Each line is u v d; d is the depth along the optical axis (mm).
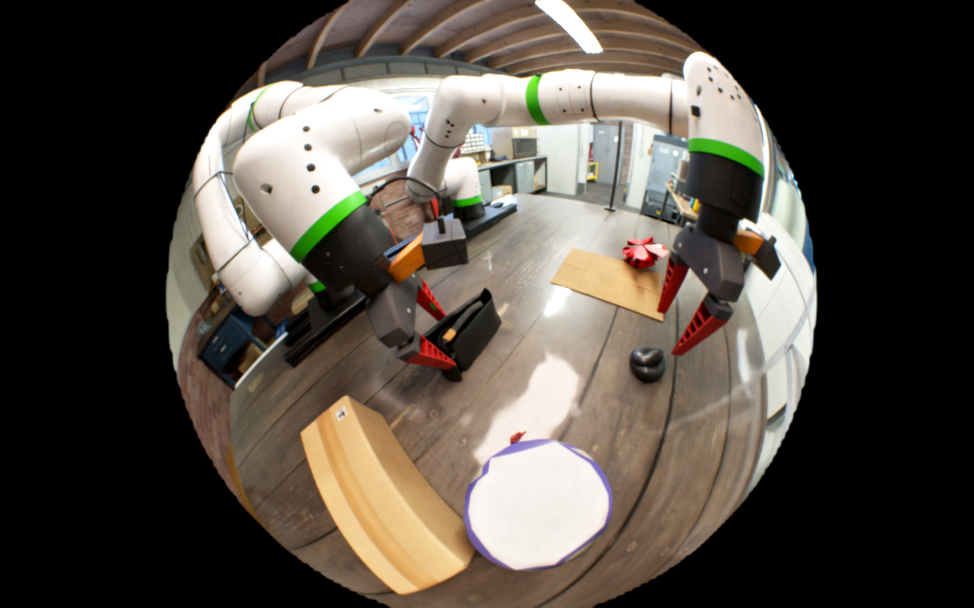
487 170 2563
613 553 76
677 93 99
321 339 410
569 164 3518
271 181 77
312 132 89
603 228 691
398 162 2087
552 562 63
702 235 136
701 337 147
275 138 63
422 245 173
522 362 331
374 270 186
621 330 345
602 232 665
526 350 349
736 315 282
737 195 72
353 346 400
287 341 381
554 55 1686
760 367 160
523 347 354
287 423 240
